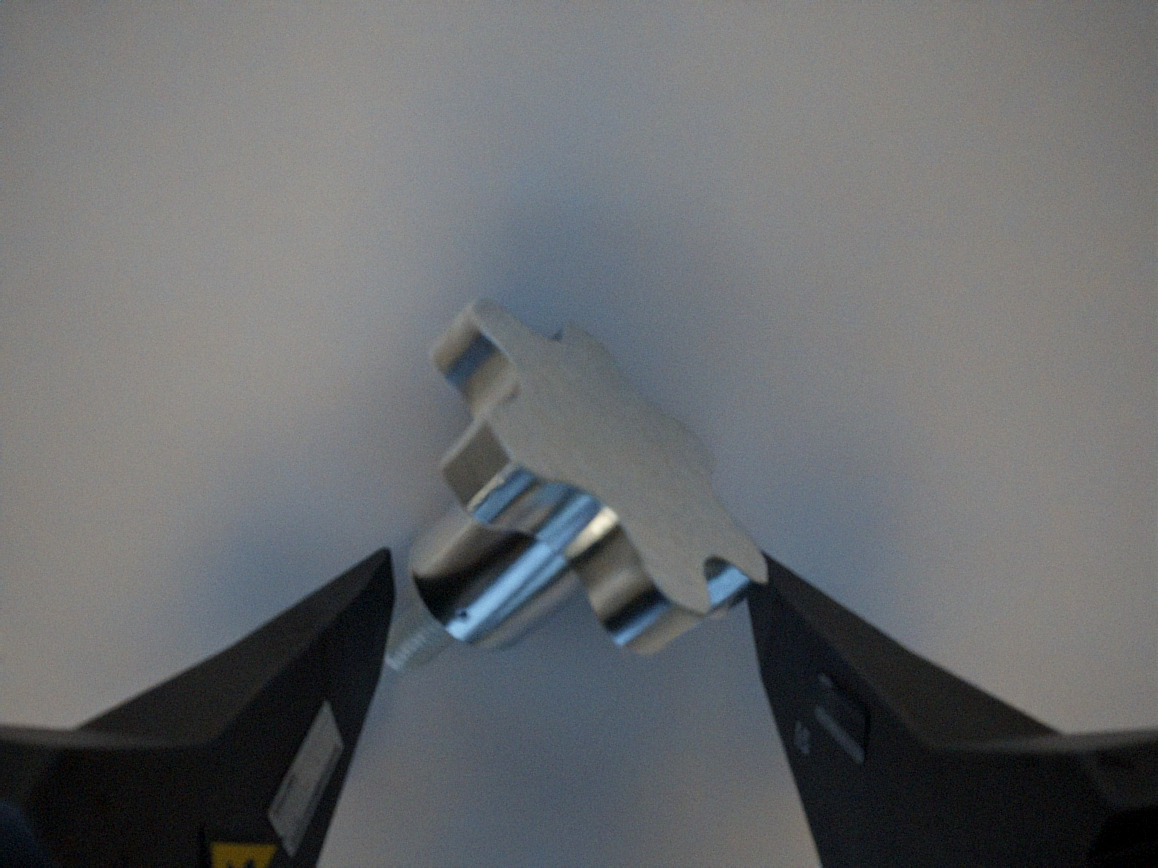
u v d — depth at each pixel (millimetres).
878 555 145
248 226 127
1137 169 147
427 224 131
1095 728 155
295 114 127
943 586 147
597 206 134
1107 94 145
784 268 139
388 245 130
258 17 125
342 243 129
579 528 91
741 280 138
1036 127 143
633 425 114
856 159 139
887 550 145
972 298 144
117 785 54
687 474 116
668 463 113
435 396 133
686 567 92
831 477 143
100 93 122
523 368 99
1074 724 154
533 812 140
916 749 72
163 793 60
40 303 123
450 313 132
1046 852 51
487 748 138
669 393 138
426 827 138
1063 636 152
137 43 122
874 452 143
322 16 126
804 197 138
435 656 136
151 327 126
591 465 93
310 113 127
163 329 127
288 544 132
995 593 149
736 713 144
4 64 119
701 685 142
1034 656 151
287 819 84
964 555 147
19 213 122
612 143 134
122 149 123
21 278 123
